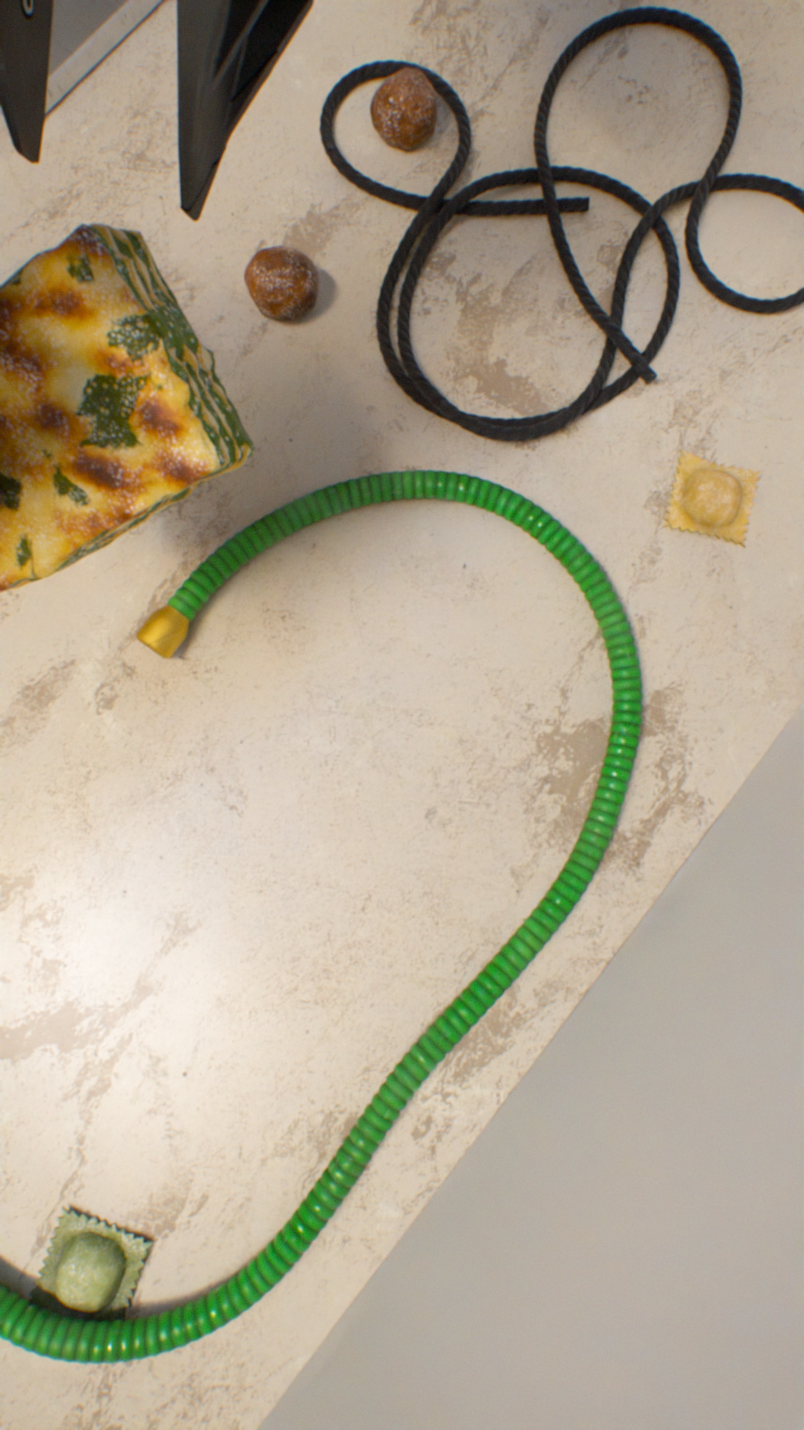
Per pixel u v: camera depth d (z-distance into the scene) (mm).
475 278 483
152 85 500
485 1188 351
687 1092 264
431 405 461
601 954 422
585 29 502
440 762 436
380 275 482
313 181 491
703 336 479
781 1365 161
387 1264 388
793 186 487
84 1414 384
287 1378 388
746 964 290
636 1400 188
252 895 424
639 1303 211
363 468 462
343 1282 395
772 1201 195
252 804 431
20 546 291
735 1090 241
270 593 450
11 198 486
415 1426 263
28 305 252
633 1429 183
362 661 444
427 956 420
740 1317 179
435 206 475
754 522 461
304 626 447
